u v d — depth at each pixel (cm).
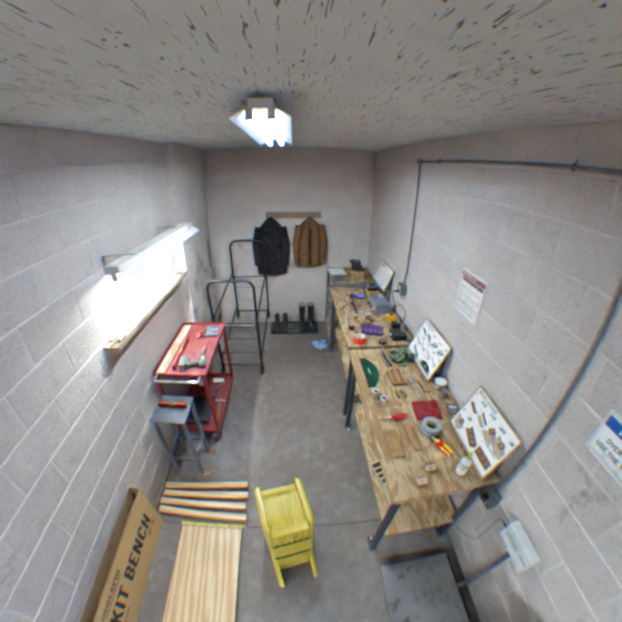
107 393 147.6
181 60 57.2
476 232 155.4
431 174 205.4
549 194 96.9
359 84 83.1
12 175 77.2
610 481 63.9
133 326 167.7
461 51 48.2
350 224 388.6
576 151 79.1
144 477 175.6
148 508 153.7
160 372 208.0
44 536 78.2
